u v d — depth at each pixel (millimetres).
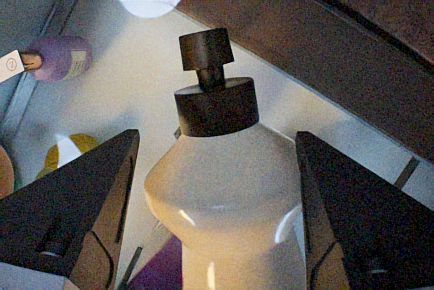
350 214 71
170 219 107
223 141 113
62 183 93
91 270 76
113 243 91
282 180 100
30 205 84
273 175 101
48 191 90
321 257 72
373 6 147
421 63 154
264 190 97
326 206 75
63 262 66
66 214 82
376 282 52
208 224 99
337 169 88
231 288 108
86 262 73
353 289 52
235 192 99
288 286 109
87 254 74
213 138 115
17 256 67
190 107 117
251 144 111
